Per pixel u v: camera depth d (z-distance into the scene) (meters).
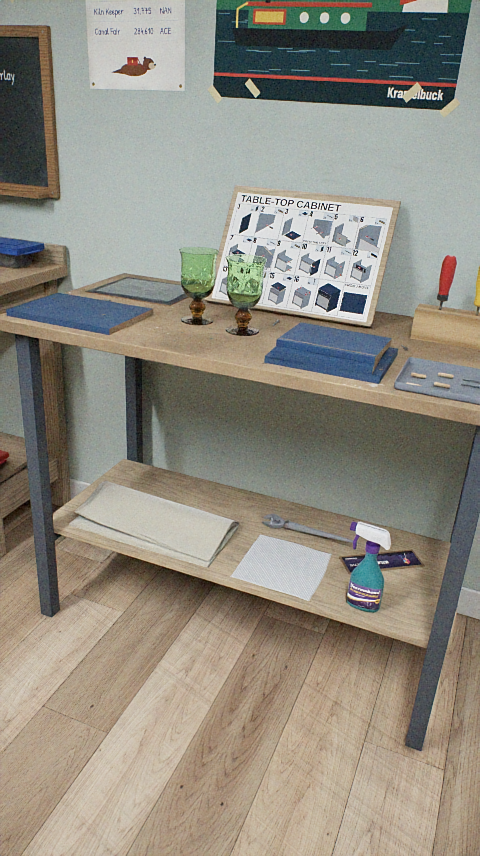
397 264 1.741
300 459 2.078
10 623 1.913
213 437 2.173
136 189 1.946
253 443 2.122
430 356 1.469
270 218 1.752
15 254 1.966
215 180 1.844
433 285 1.726
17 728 1.593
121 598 2.036
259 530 1.900
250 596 2.076
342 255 1.678
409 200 1.671
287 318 1.687
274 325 1.624
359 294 1.652
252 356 1.405
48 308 1.600
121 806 1.429
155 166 1.897
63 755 1.533
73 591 2.053
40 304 1.629
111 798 1.444
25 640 1.855
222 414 2.126
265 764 1.540
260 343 1.489
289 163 1.750
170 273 2.007
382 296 1.788
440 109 1.568
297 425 2.036
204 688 1.734
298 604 1.626
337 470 2.042
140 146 1.891
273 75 1.682
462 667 1.850
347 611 1.605
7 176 2.088
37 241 2.149
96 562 2.190
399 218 1.696
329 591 1.670
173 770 1.514
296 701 1.711
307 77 1.654
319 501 2.109
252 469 2.161
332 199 1.706
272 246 1.740
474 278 1.681
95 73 1.860
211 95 1.761
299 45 1.633
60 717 1.628
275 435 2.080
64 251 2.096
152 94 1.821
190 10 1.701
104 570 2.155
